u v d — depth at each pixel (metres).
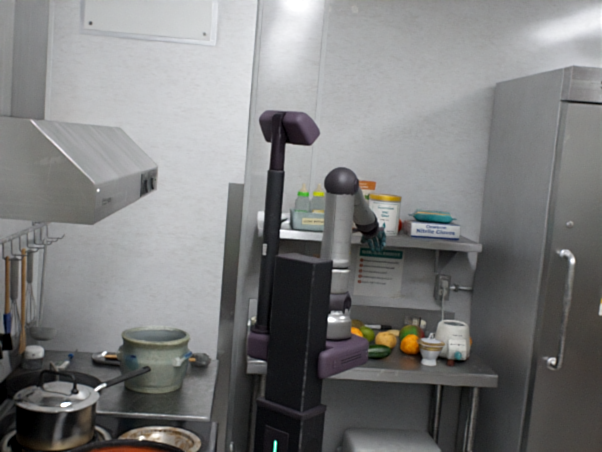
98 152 1.309
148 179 1.623
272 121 2.115
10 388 2.002
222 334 2.475
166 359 2.078
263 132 2.182
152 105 2.371
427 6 2.990
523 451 2.455
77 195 1.088
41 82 1.501
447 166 3.074
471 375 2.558
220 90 2.381
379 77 3.010
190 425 1.886
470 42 3.020
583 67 2.296
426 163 3.066
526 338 2.495
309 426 2.031
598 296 2.388
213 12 2.349
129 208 2.404
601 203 2.352
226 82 2.379
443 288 3.068
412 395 3.181
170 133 2.385
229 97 2.386
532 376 2.426
